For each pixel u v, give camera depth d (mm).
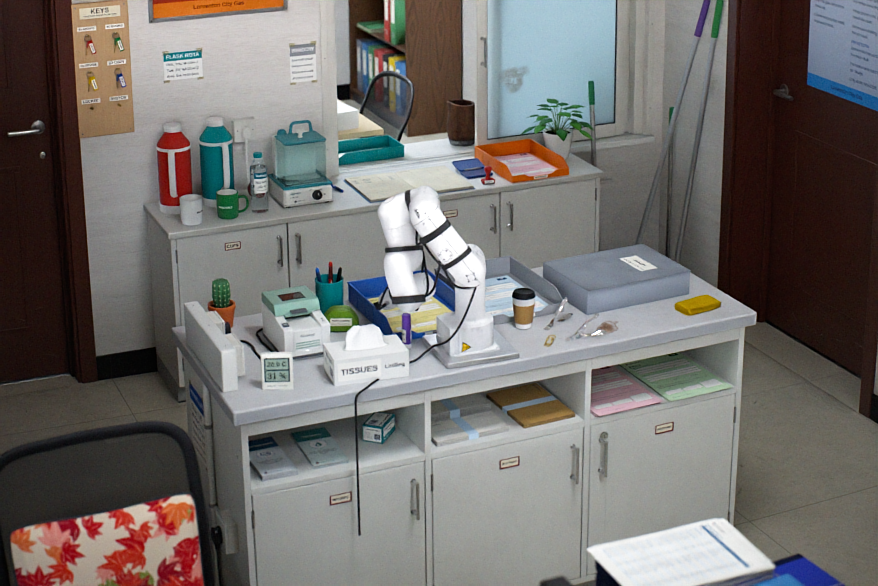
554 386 4660
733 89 6428
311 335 4335
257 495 4140
